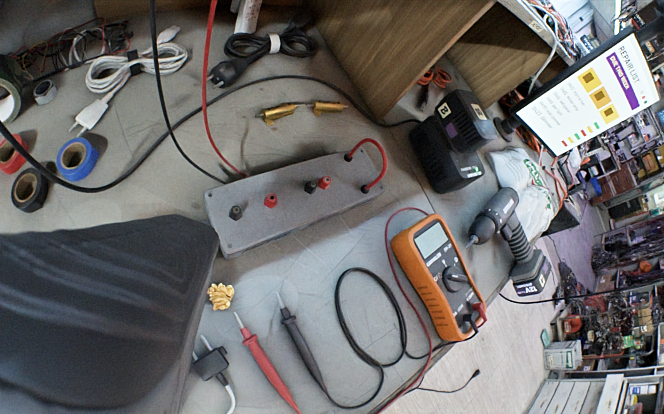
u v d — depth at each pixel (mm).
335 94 432
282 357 267
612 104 398
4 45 137
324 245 335
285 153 352
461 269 373
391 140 453
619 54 295
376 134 441
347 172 336
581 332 1769
